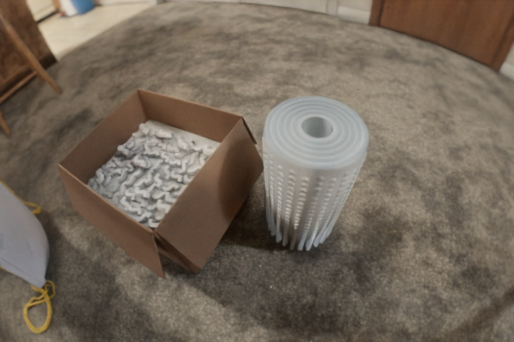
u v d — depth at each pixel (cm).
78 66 126.5
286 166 30.8
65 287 48.5
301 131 32.8
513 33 77.2
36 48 123.4
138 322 44.1
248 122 78.6
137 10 191.1
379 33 120.7
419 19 108.8
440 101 81.0
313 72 95.0
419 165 63.3
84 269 51.6
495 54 92.4
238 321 44.1
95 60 127.4
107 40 147.9
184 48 119.2
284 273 49.5
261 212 58.9
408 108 78.9
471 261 44.7
